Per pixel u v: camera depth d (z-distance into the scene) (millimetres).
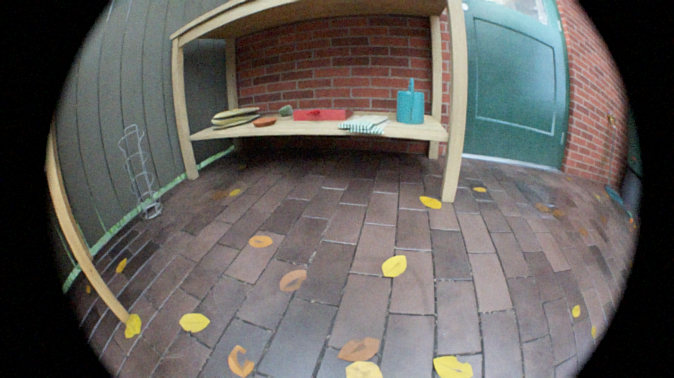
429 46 1006
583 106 757
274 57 1220
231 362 291
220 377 252
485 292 423
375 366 307
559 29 599
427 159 1216
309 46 1152
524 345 254
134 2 320
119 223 656
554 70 810
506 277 447
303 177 1045
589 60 529
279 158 1295
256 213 779
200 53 1008
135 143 713
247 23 915
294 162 1222
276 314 418
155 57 683
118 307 260
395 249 603
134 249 534
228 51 1170
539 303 334
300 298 464
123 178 658
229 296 448
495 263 500
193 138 991
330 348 350
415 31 983
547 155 1094
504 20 797
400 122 924
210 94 1210
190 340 311
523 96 1006
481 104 1131
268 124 954
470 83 1085
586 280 302
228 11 636
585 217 571
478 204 777
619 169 702
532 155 1140
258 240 645
